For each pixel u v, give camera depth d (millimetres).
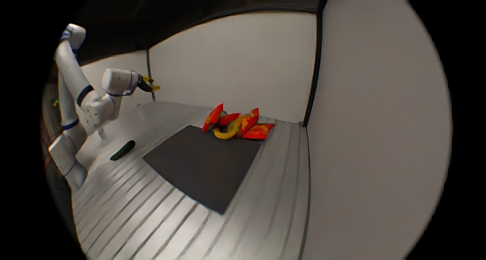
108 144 453
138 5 655
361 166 125
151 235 166
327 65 384
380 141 91
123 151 399
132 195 251
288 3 908
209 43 716
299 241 192
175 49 837
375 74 101
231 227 241
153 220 207
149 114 898
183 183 351
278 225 245
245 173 414
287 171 423
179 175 379
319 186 275
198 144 552
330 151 276
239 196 333
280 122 789
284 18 471
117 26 847
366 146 124
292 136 640
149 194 281
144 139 556
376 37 68
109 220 118
